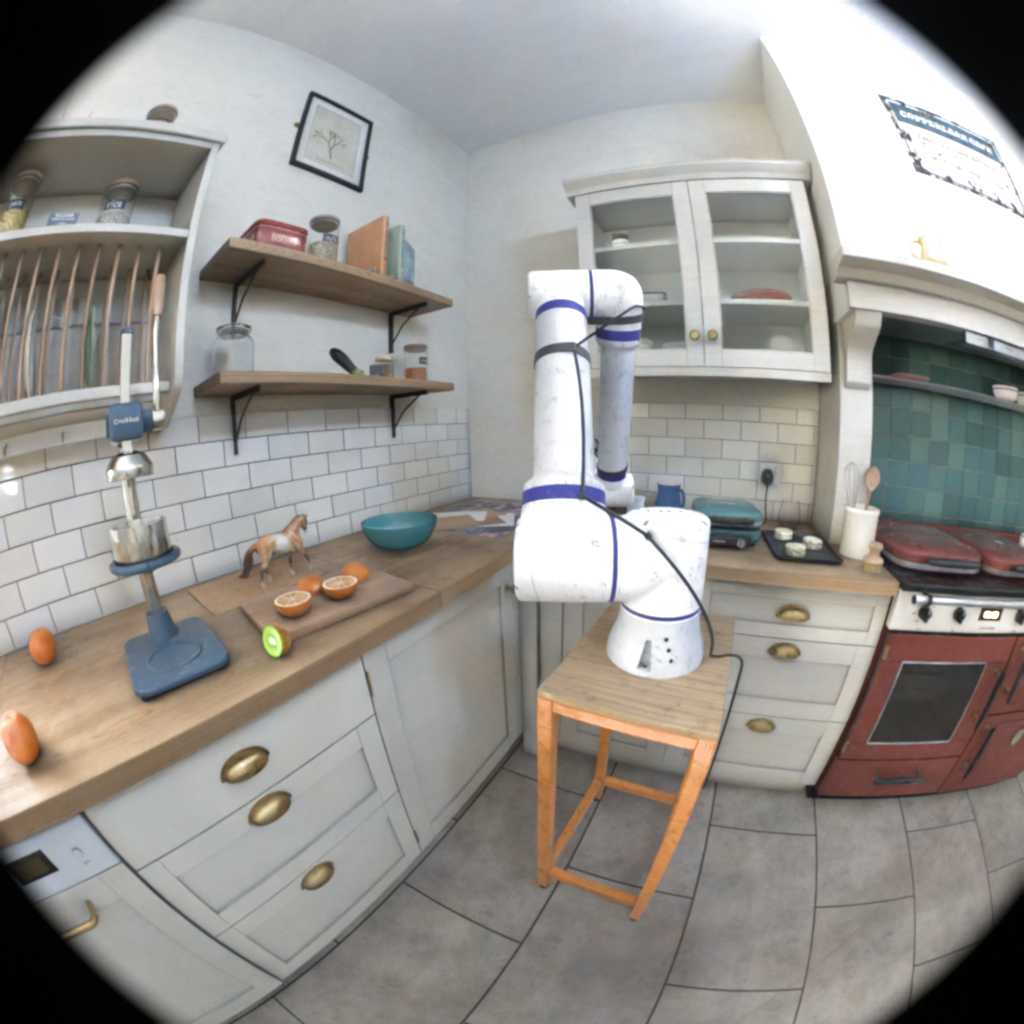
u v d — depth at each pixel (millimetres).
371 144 1069
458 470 1906
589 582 648
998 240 342
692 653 659
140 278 547
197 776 368
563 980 510
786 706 934
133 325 581
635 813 1082
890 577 743
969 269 478
